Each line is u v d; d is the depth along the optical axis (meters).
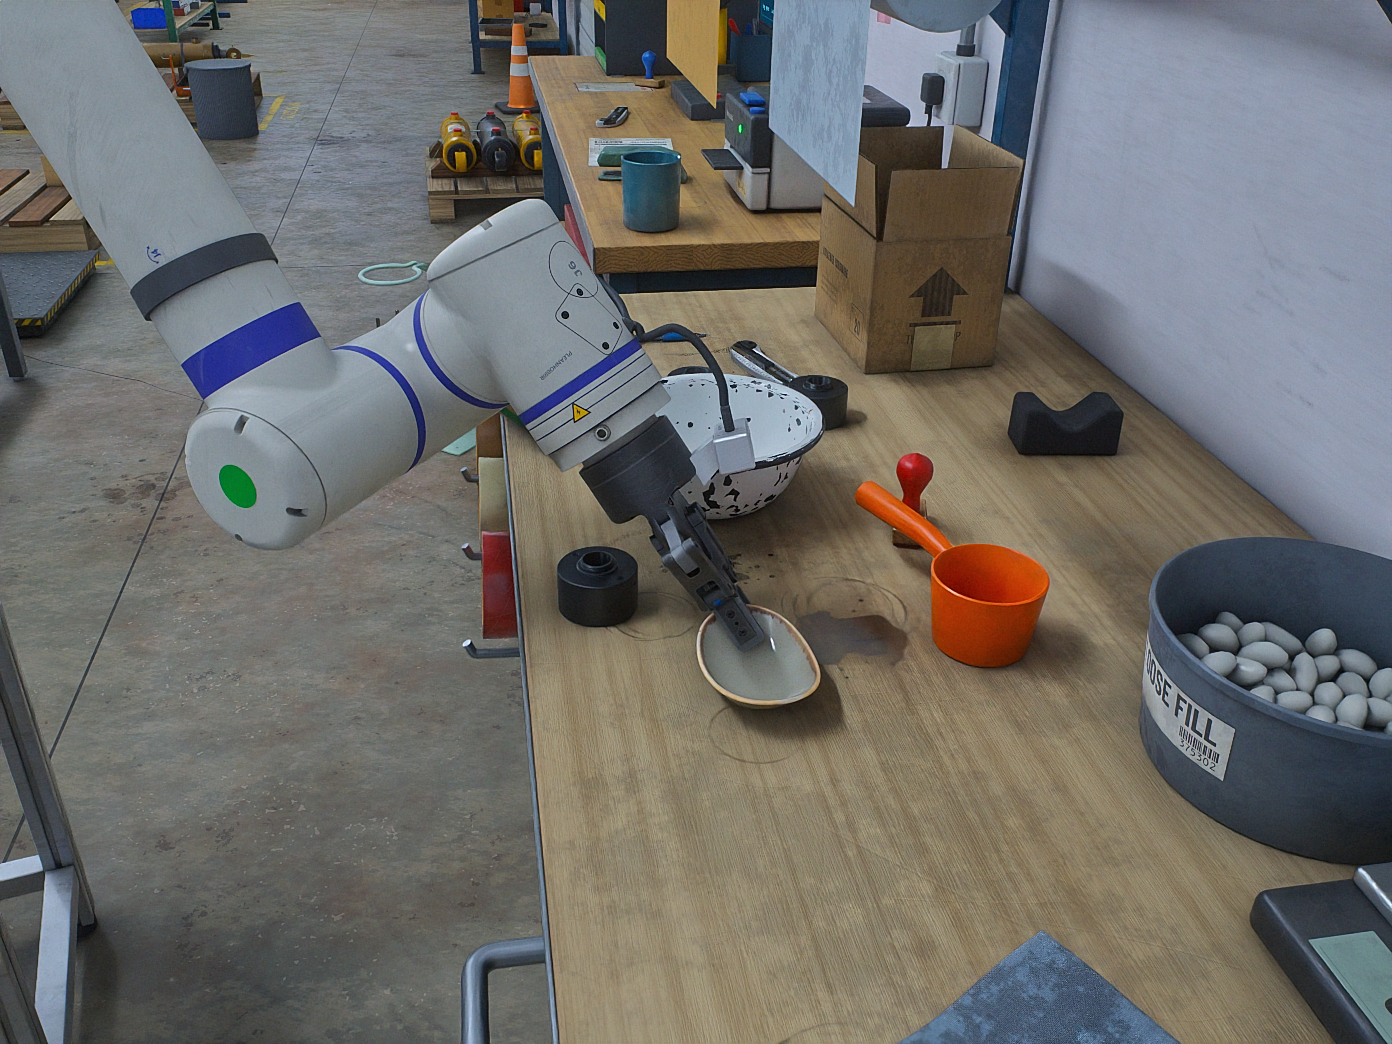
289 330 0.780
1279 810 0.723
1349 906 0.656
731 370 1.382
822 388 1.243
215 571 2.632
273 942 1.763
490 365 0.834
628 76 2.807
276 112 6.831
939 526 1.079
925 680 0.880
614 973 0.648
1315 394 1.071
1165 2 1.258
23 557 2.663
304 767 2.092
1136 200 1.340
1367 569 0.845
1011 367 1.410
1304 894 0.663
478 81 7.819
